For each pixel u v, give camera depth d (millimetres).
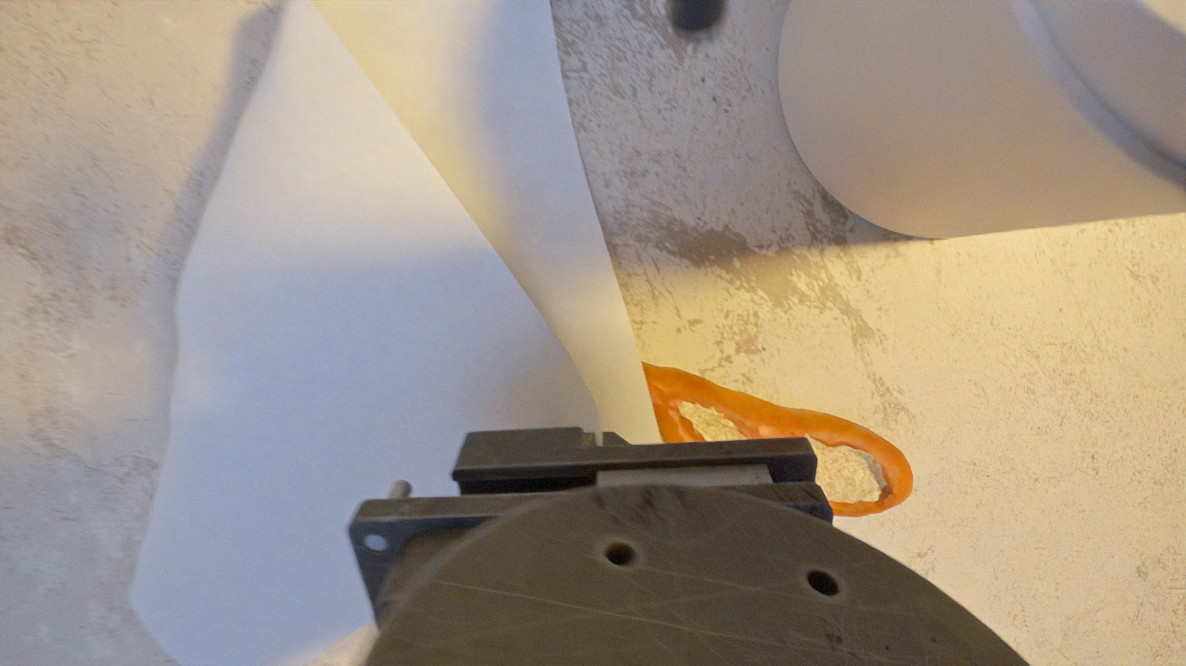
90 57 230
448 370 214
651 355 245
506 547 54
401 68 227
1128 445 251
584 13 232
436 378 215
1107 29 98
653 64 234
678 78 235
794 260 242
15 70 230
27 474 245
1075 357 247
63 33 229
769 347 245
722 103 236
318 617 241
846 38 171
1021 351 247
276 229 195
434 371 214
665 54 234
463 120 234
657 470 145
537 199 234
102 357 241
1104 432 251
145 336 241
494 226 231
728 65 234
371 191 196
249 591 231
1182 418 251
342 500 224
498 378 215
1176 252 244
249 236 195
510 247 229
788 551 59
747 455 144
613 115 236
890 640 51
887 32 151
